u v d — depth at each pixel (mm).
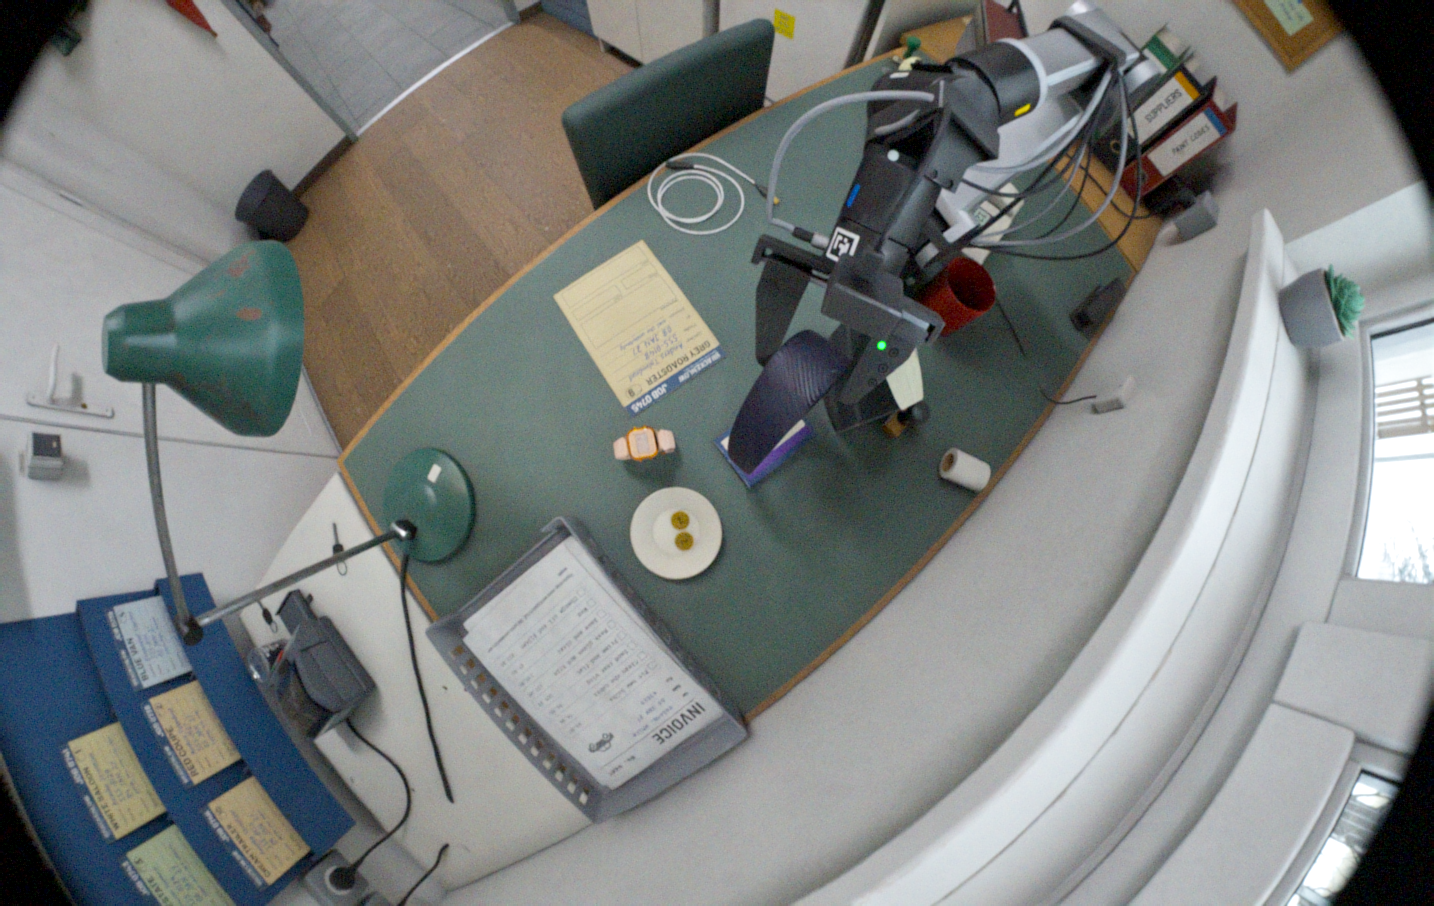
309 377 1291
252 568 618
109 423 386
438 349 539
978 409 533
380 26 1484
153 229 619
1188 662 156
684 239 550
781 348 320
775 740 437
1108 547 274
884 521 521
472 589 513
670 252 548
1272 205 223
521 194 1343
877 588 514
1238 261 276
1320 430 147
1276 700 92
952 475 492
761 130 567
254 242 162
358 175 1367
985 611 359
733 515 521
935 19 638
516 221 1333
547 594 497
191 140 686
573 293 541
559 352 537
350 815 453
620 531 520
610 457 527
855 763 317
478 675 504
